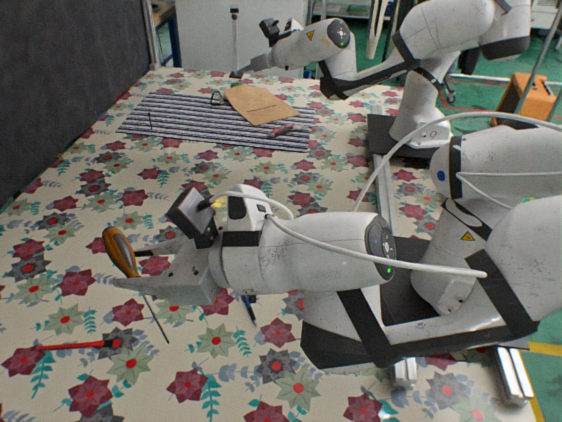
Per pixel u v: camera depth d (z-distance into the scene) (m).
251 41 2.333
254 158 1.419
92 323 0.887
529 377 1.608
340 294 0.481
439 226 0.838
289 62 1.068
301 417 0.749
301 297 0.961
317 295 0.496
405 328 0.452
